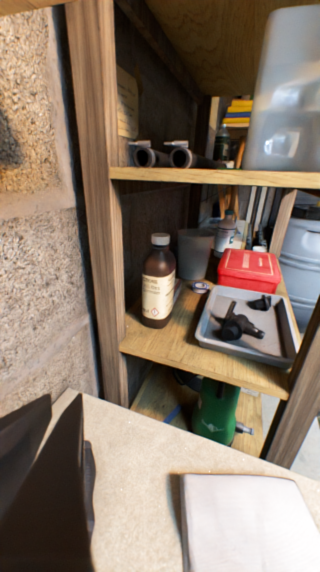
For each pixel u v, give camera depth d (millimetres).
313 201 2396
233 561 249
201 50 534
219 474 309
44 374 384
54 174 331
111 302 426
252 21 428
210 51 537
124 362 514
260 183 275
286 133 2228
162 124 657
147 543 264
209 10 403
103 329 462
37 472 50
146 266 462
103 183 339
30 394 363
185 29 458
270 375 411
